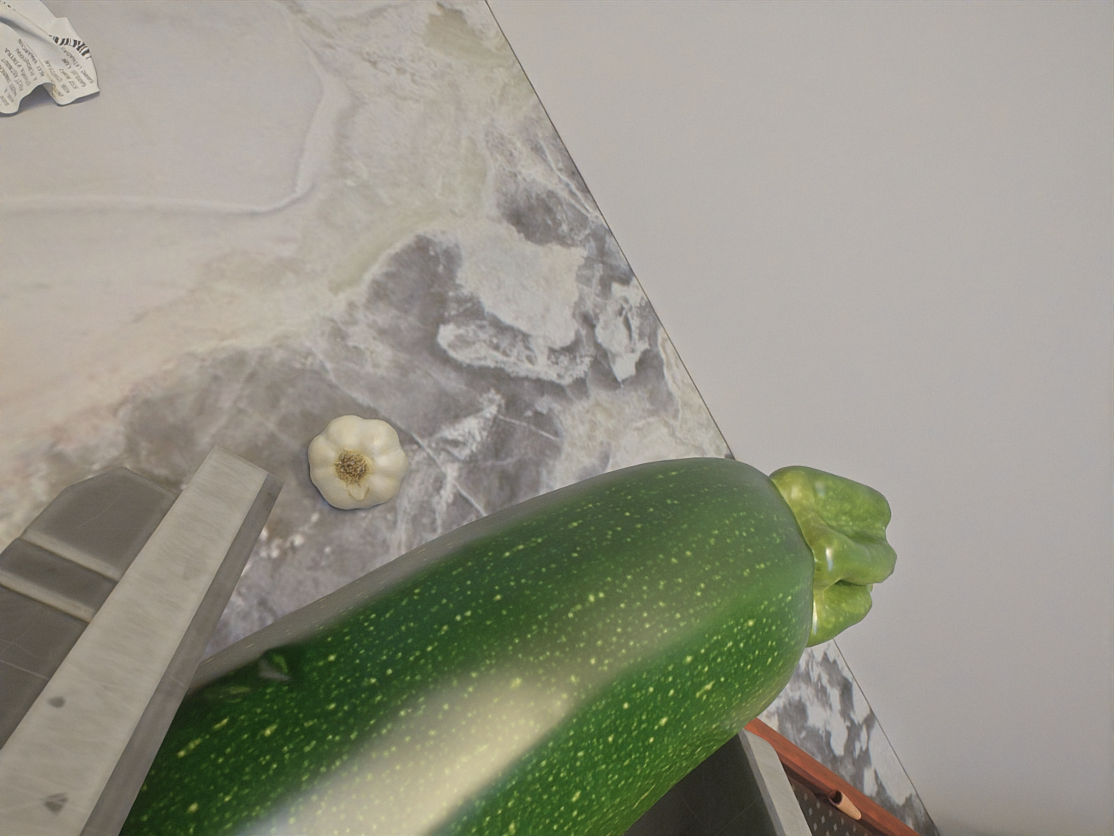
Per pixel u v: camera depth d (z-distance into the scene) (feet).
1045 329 1.303
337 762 0.185
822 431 1.695
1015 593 1.550
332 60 1.480
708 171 1.608
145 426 1.086
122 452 1.058
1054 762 1.659
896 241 1.408
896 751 1.961
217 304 1.202
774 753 0.271
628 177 1.754
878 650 1.857
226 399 1.168
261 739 0.188
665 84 1.588
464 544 0.240
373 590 0.228
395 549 1.270
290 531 1.171
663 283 1.818
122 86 1.207
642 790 0.227
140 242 1.155
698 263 1.725
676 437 1.791
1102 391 1.285
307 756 0.185
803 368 1.658
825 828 1.574
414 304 1.436
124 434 1.066
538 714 0.203
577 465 1.574
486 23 1.793
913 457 1.573
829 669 1.899
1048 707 1.611
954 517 1.569
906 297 1.440
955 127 1.264
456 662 0.205
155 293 1.147
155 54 1.257
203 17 1.332
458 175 1.599
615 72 1.657
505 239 1.631
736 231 1.624
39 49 1.127
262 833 0.174
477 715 0.199
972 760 1.808
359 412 1.301
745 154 1.535
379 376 1.345
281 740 0.188
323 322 1.307
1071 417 1.336
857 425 1.629
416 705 0.196
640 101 1.646
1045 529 1.452
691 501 0.256
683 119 1.595
